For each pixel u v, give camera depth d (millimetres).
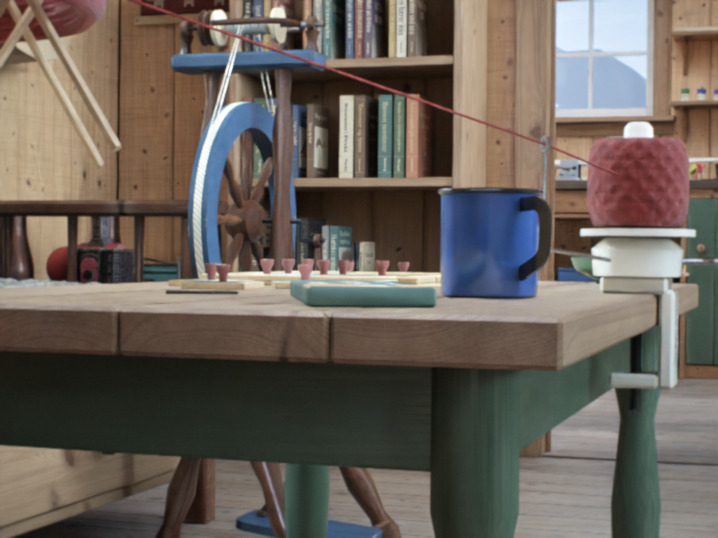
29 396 951
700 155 6576
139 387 925
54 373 945
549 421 1063
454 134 3449
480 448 838
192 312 847
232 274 1433
